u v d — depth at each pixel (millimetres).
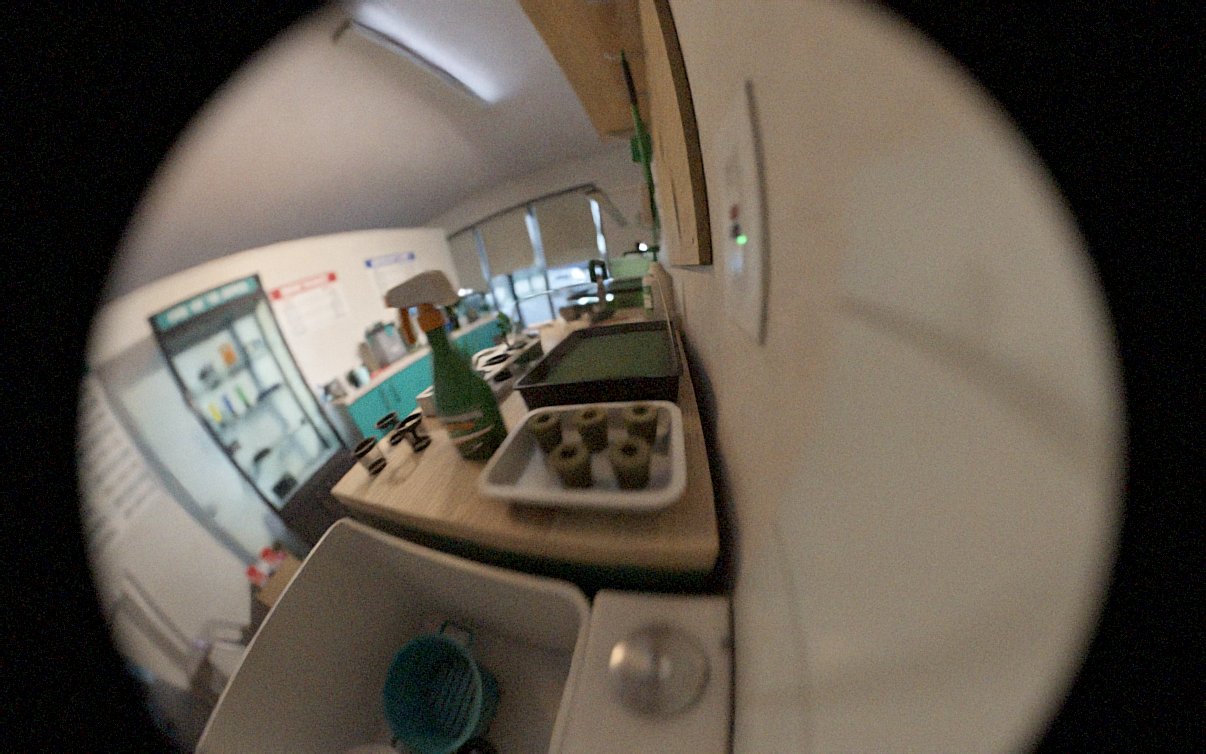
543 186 2348
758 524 148
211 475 483
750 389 166
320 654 210
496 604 282
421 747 184
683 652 142
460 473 290
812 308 73
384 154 895
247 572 503
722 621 158
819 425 72
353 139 577
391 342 1468
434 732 239
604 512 214
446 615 464
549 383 326
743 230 110
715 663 135
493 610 309
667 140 233
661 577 209
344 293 1241
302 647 186
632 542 187
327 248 982
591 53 176
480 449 291
